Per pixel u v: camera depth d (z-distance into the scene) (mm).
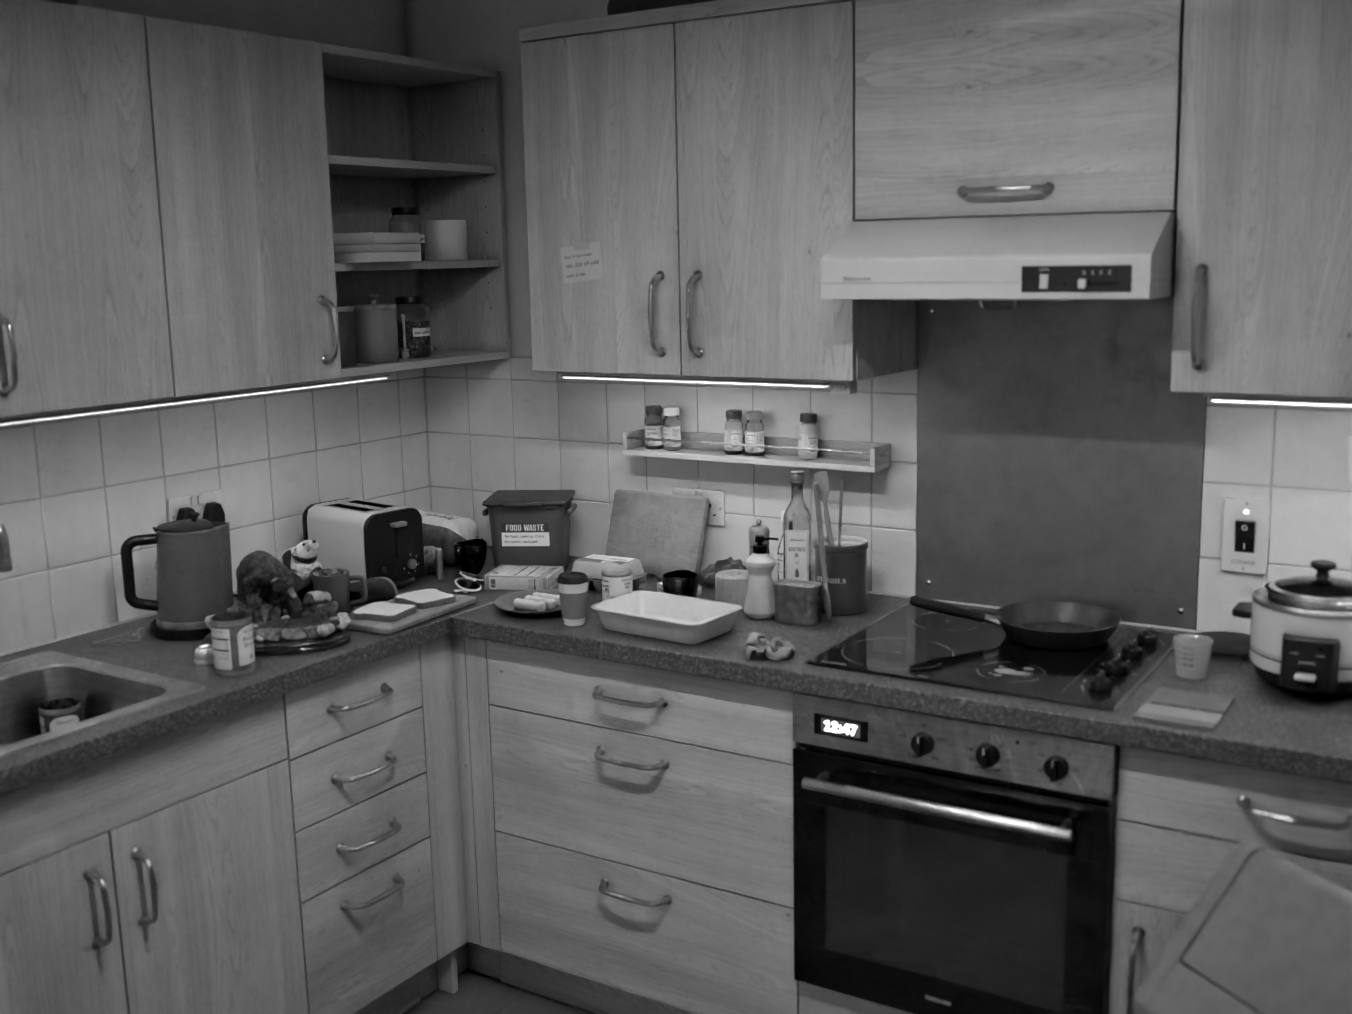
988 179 2481
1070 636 2577
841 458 3078
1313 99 2177
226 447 3183
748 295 2784
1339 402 2264
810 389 3106
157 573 2852
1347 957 1675
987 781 2384
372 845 2810
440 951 3083
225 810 2534
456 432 3697
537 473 3570
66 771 2246
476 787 3068
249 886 2596
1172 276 2342
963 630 2758
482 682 3007
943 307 2903
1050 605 2799
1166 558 2736
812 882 2602
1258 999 1729
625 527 3373
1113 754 2248
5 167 2336
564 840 2952
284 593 2785
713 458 3167
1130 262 2227
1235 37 2224
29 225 2382
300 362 2931
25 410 2403
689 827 2766
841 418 3074
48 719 2576
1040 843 2341
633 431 3317
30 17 2352
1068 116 2387
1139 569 2768
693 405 3278
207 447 3138
